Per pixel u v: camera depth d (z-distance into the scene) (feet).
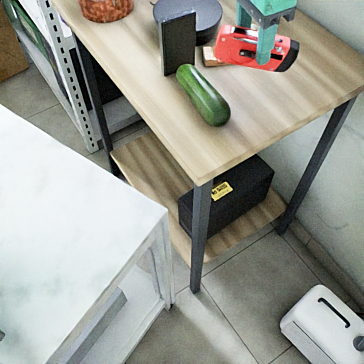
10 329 1.831
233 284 4.055
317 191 3.639
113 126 4.835
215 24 2.334
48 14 3.240
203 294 4.001
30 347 1.787
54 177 2.304
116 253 2.042
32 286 1.947
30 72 5.835
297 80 2.261
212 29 2.350
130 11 2.628
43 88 5.642
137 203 2.204
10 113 2.586
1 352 1.773
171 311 3.909
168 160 4.287
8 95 5.576
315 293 3.281
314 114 2.140
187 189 4.084
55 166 2.347
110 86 4.792
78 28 2.546
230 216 3.661
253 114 2.118
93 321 3.068
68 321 1.853
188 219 3.459
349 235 3.528
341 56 2.378
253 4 1.558
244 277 4.095
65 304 1.898
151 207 2.190
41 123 5.275
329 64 2.338
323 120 3.086
